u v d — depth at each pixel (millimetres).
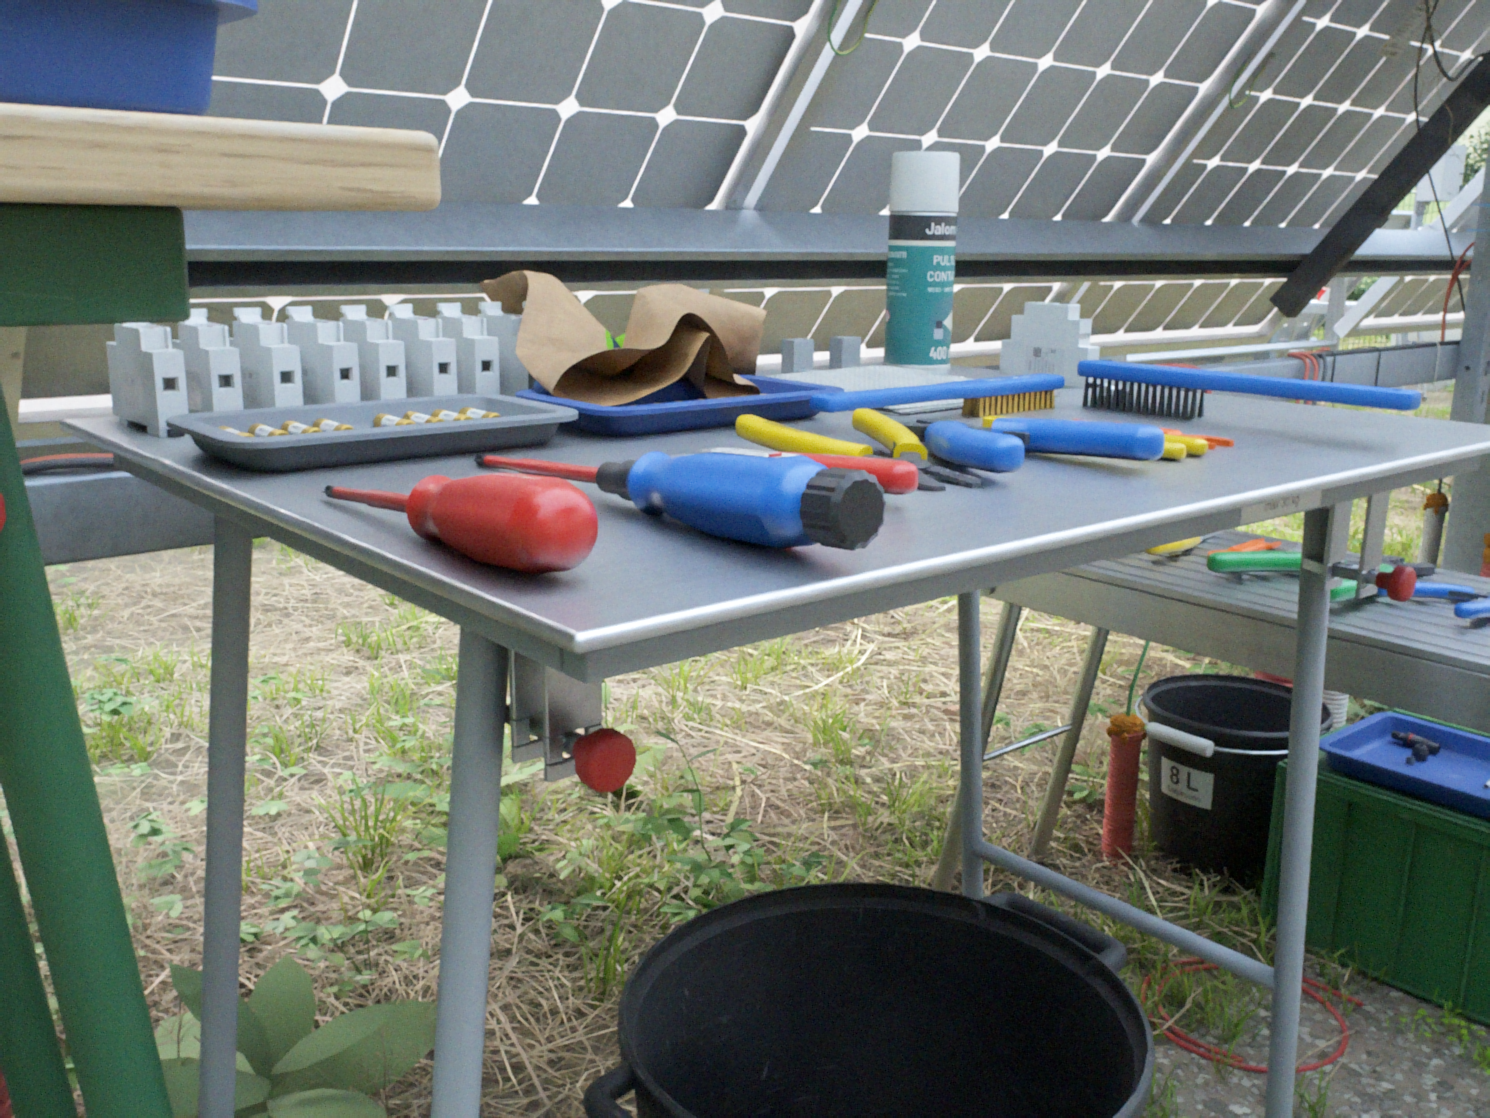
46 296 337
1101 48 2238
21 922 677
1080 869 1754
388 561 525
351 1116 1135
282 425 776
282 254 1523
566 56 1681
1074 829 1843
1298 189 3032
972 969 1102
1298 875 1097
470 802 587
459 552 533
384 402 822
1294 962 1122
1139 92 2399
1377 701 1160
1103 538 662
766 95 1919
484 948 605
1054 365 1165
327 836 1800
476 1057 613
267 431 748
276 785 2035
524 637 498
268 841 1806
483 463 717
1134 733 1754
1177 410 967
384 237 1608
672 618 453
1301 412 1013
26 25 333
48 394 1681
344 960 1556
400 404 828
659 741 2137
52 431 1680
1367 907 1546
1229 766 1702
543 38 1642
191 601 3008
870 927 1122
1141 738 1763
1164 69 2382
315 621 2875
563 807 1969
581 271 1867
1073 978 1029
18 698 437
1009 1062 1087
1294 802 1080
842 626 2769
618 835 1802
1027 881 1758
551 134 1769
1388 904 1526
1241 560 1318
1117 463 770
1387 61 2777
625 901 1617
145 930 1534
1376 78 2810
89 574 3220
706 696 2383
